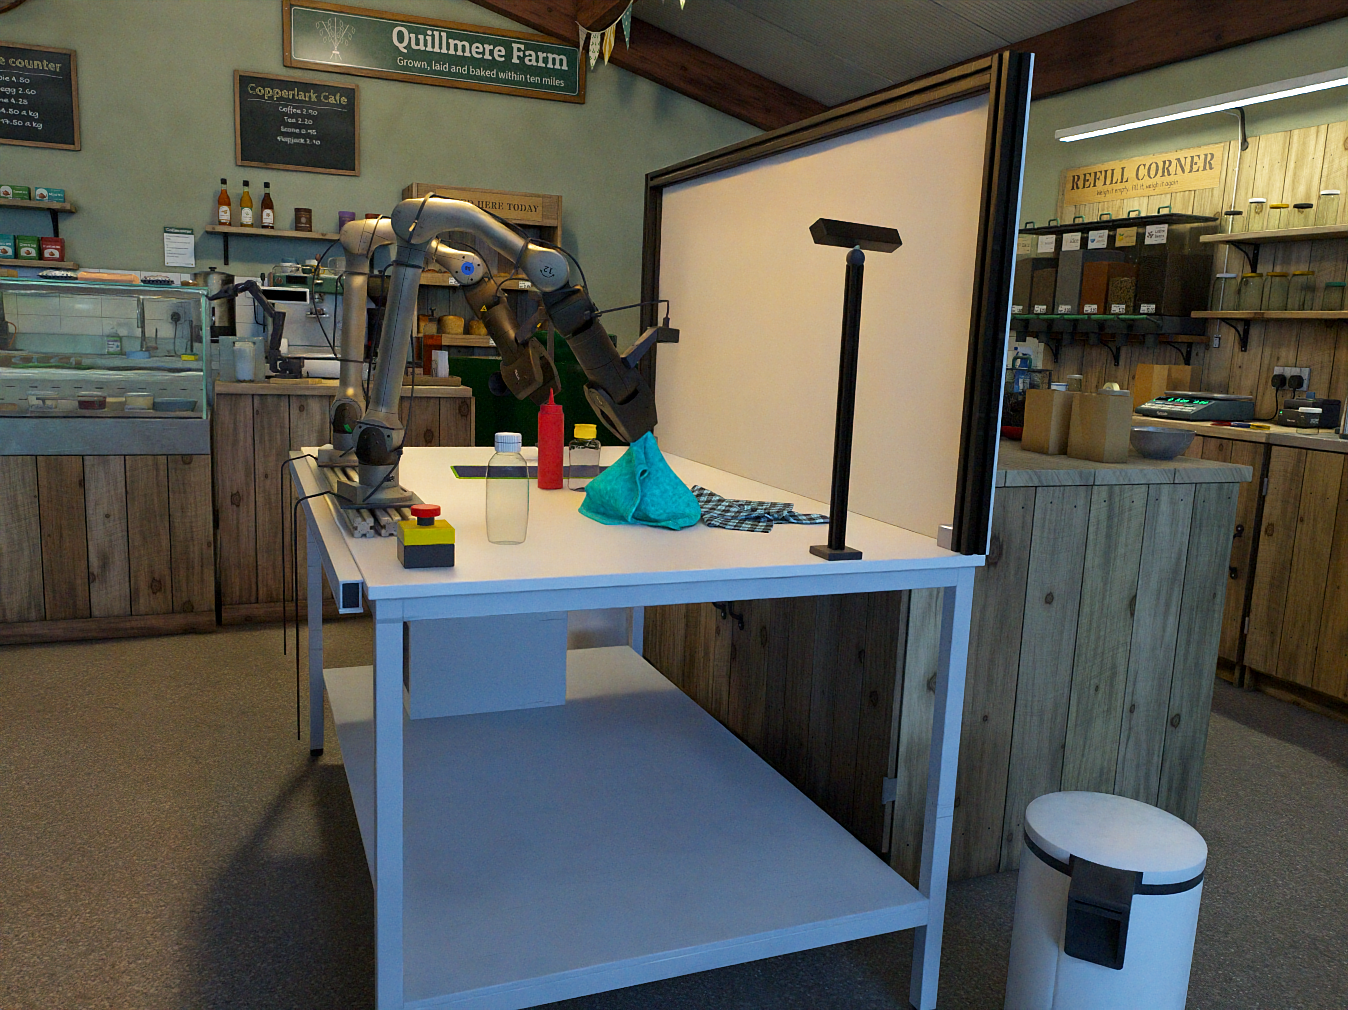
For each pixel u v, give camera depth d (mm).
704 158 2556
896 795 2192
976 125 1682
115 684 3284
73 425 3603
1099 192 5011
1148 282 4420
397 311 1695
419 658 2460
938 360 1787
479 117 6420
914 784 2205
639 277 6972
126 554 3734
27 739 2840
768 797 2141
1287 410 3859
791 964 1966
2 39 5458
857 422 2026
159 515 3751
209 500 3806
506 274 6328
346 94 6108
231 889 2142
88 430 3622
